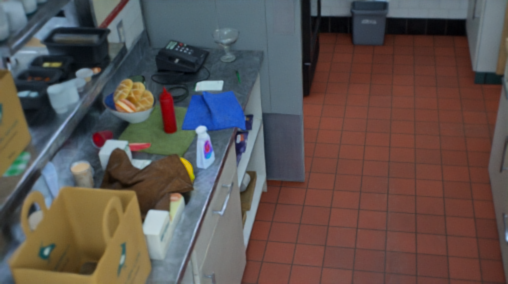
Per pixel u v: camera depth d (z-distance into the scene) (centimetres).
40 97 239.7
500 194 329.4
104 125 283.6
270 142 373.4
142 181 236.5
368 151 408.6
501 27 438.8
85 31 277.1
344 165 398.5
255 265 335.3
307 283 323.3
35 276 172.4
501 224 322.4
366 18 509.7
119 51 280.4
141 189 231.2
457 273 322.7
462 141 411.1
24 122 222.8
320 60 508.0
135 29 331.5
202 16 336.2
